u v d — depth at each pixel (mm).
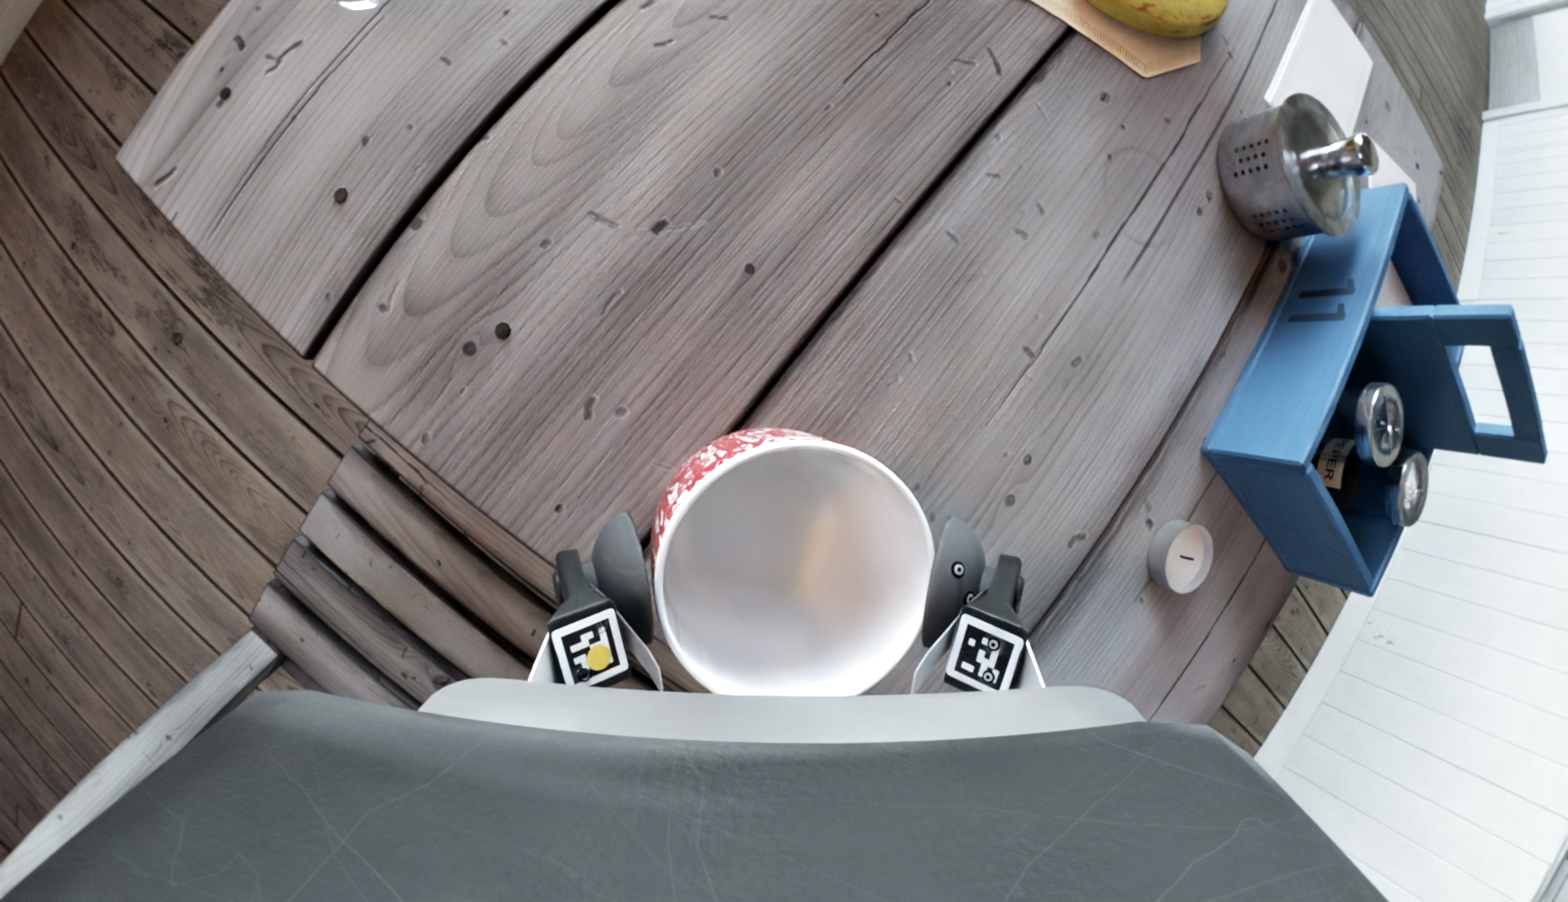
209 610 883
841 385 291
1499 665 910
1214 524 345
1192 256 325
